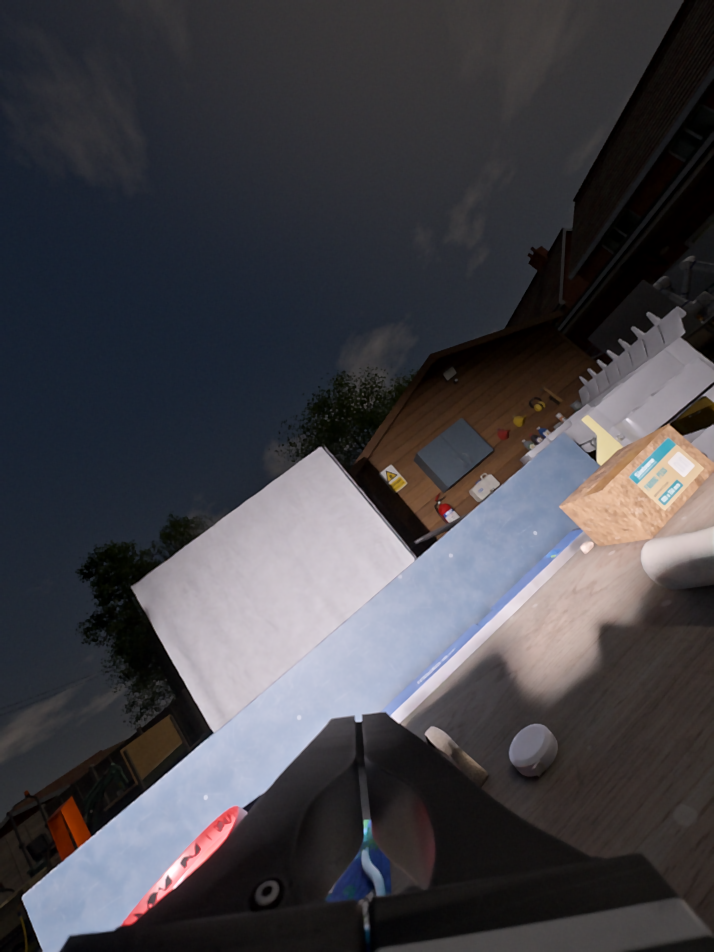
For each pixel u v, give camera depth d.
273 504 1.915
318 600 1.743
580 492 0.642
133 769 5.339
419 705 0.626
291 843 0.066
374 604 0.740
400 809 0.080
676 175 6.334
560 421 4.084
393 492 3.861
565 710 0.363
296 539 1.855
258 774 0.651
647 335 1.044
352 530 1.857
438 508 3.689
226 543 1.848
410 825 0.078
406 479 3.910
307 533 1.856
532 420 4.095
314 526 1.870
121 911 0.591
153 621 1.737
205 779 0.650
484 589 0.745
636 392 0.905
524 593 0.682
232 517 1.889
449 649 0.691
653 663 0.332
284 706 0.685
